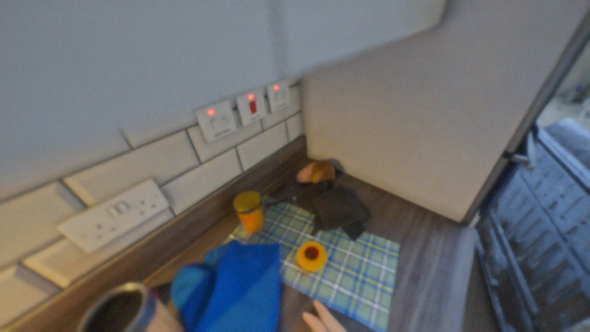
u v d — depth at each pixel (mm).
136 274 479
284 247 560
